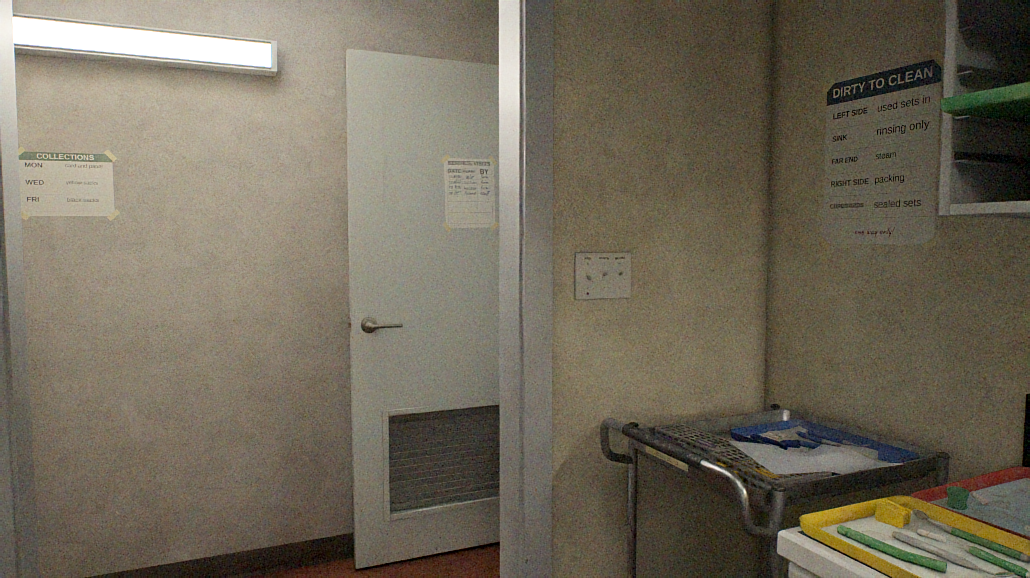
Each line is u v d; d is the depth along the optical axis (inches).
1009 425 53.49
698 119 71.36
